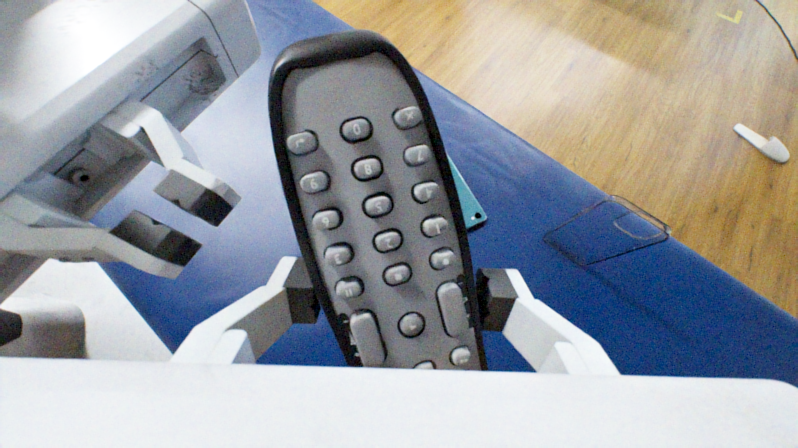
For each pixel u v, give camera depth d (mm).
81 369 53
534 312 87
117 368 54
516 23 1659
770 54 1656
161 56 102
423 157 79
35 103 85
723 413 57
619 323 401
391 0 1686
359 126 75
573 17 1702
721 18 1762
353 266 83
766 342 401
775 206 1274
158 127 98
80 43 94
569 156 1326
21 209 82
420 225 85
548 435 50
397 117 77
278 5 619
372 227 82
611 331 396
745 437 53
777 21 1775
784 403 60
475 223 438
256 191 452
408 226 84
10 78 86
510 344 384
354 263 83
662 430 53
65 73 90
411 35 1582
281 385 54
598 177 1290
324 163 78
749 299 424
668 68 1575
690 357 389
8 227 80
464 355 91
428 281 87
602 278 424
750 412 57
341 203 80
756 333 405
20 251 80
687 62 1600
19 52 90
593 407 55
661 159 1343
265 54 563
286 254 417
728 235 1210
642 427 53
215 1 112
